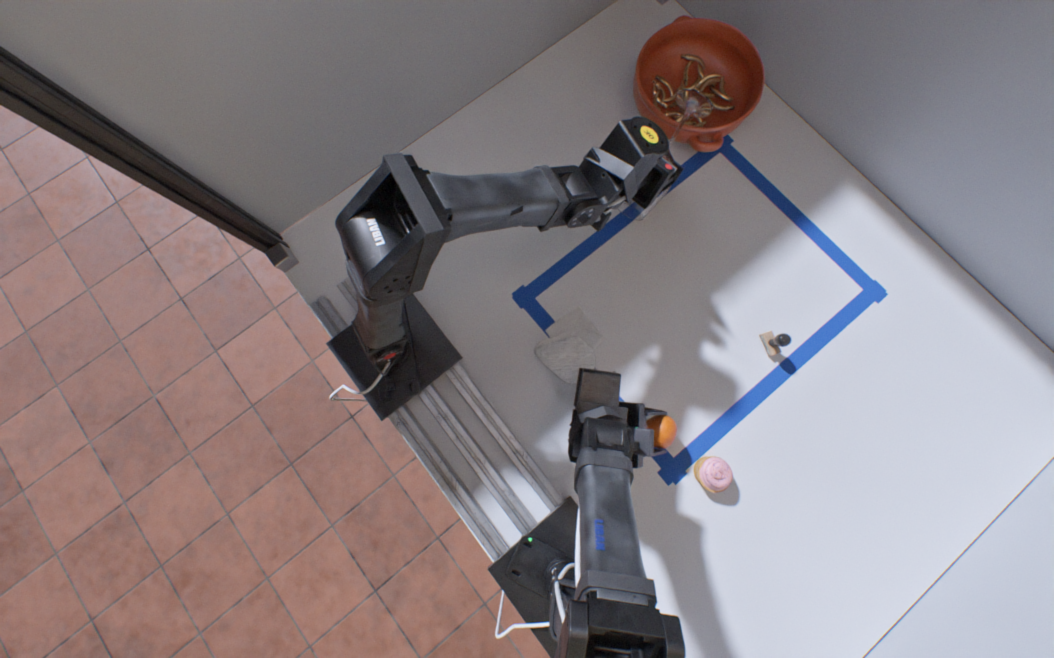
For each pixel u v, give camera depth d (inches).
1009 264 29.79
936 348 31.24
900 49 26.95
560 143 34.88
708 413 30.39
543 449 29.95
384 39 25.95
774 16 31.84
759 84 31.86
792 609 27.80
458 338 31.61
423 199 14.28
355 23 23.99
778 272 32.51
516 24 32.14
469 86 34.15
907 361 31.06
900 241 32.96
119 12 17.27
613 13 37.46
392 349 24.73
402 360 29.23
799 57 32.29
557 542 27.39
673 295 32.18
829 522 28.86
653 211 33.60
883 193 37.02
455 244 33.13
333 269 32.77
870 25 27.41
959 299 31.98
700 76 34.54
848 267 32.54
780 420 30.26
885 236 33.05
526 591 26.82
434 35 28.10
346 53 25.06
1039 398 30.46
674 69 35.29
